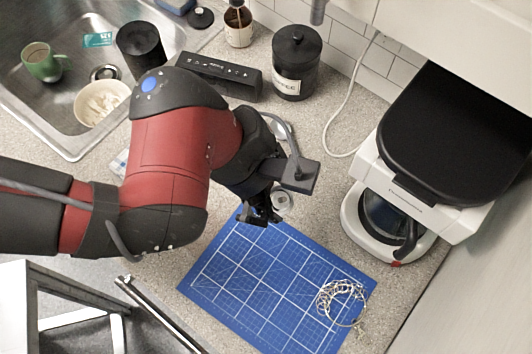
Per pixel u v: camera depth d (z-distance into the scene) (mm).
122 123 932
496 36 313
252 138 522
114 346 1468
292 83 893
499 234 602
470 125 566
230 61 1001
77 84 1188
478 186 531
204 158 435
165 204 390
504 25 302
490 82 347
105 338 1608
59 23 1240
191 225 407
